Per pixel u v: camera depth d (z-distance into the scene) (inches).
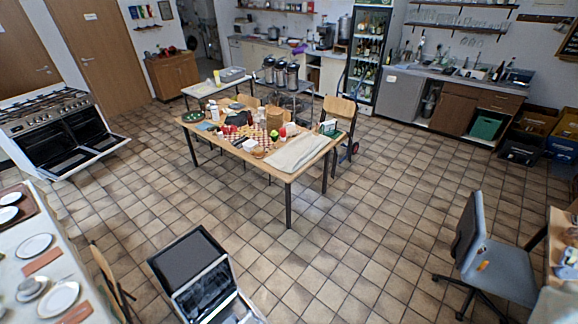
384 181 124.88
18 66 140.82
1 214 72.83
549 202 111.69
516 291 64.48
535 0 119.78
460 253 67.27
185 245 72.04
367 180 125.72
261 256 93.86
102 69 170.96
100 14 159.35
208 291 78.33
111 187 125.78
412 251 94.13
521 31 127.76
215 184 125.85
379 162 137.00
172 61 191.59
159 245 98.59
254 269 89.87
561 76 126.29
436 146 147.75
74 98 127.05
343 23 169.47
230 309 73.98
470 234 62.27
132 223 107.49
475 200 67.99
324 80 190.44
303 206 113.01
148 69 190.00
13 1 130.83
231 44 238.25
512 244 95.53
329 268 89.54
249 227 104.50
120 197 120.06
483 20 134.87
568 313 48.06
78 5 150.09
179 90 204.67
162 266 67.08
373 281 85.52
